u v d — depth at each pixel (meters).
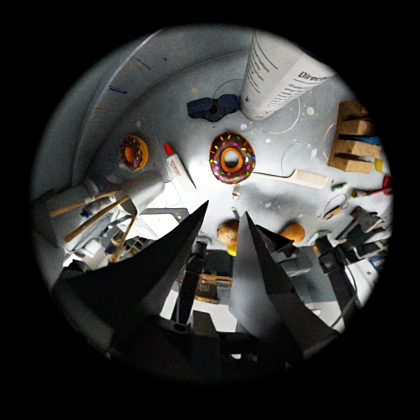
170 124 0.147
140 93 0.094
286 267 1.344
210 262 1.907
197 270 0.274
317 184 0.145
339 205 0.154
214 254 2.060
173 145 0.176
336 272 0.120
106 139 0.174
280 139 0.127
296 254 0.094
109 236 2.669
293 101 0.078
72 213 0.314
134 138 0.147
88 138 0.118
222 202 0.250
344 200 0.139
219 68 0.071
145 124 0.148
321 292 0.600
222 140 0.129
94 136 0.127
